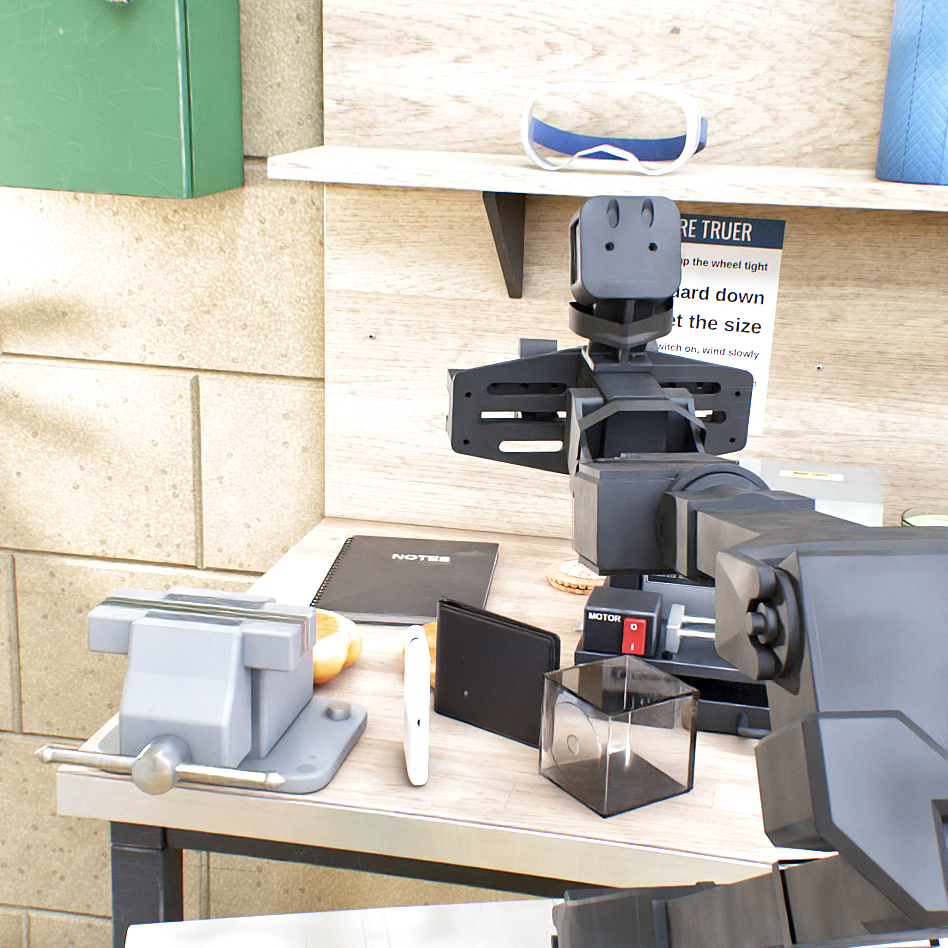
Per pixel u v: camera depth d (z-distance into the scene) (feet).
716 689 4.107
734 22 4.750
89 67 4.762
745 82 4.789
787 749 1.177
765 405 5.044
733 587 1.279
